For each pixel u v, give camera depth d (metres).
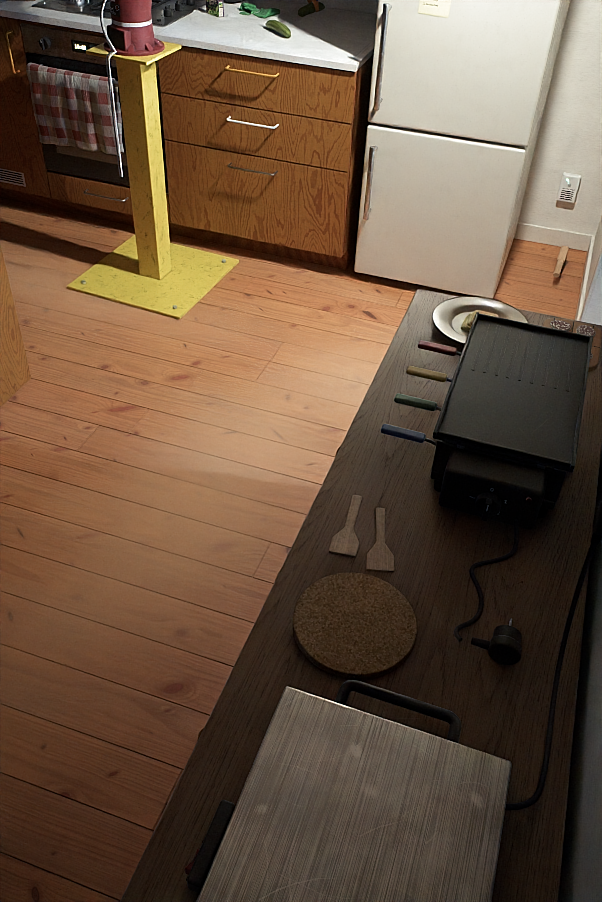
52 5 3.295
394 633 1.090
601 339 1.666
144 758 1.815
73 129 3.379
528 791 0.945
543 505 1.279
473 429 1.276
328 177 3.213
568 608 1.150
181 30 3.136
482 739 0.992
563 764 0.973
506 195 3.041
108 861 1.650
